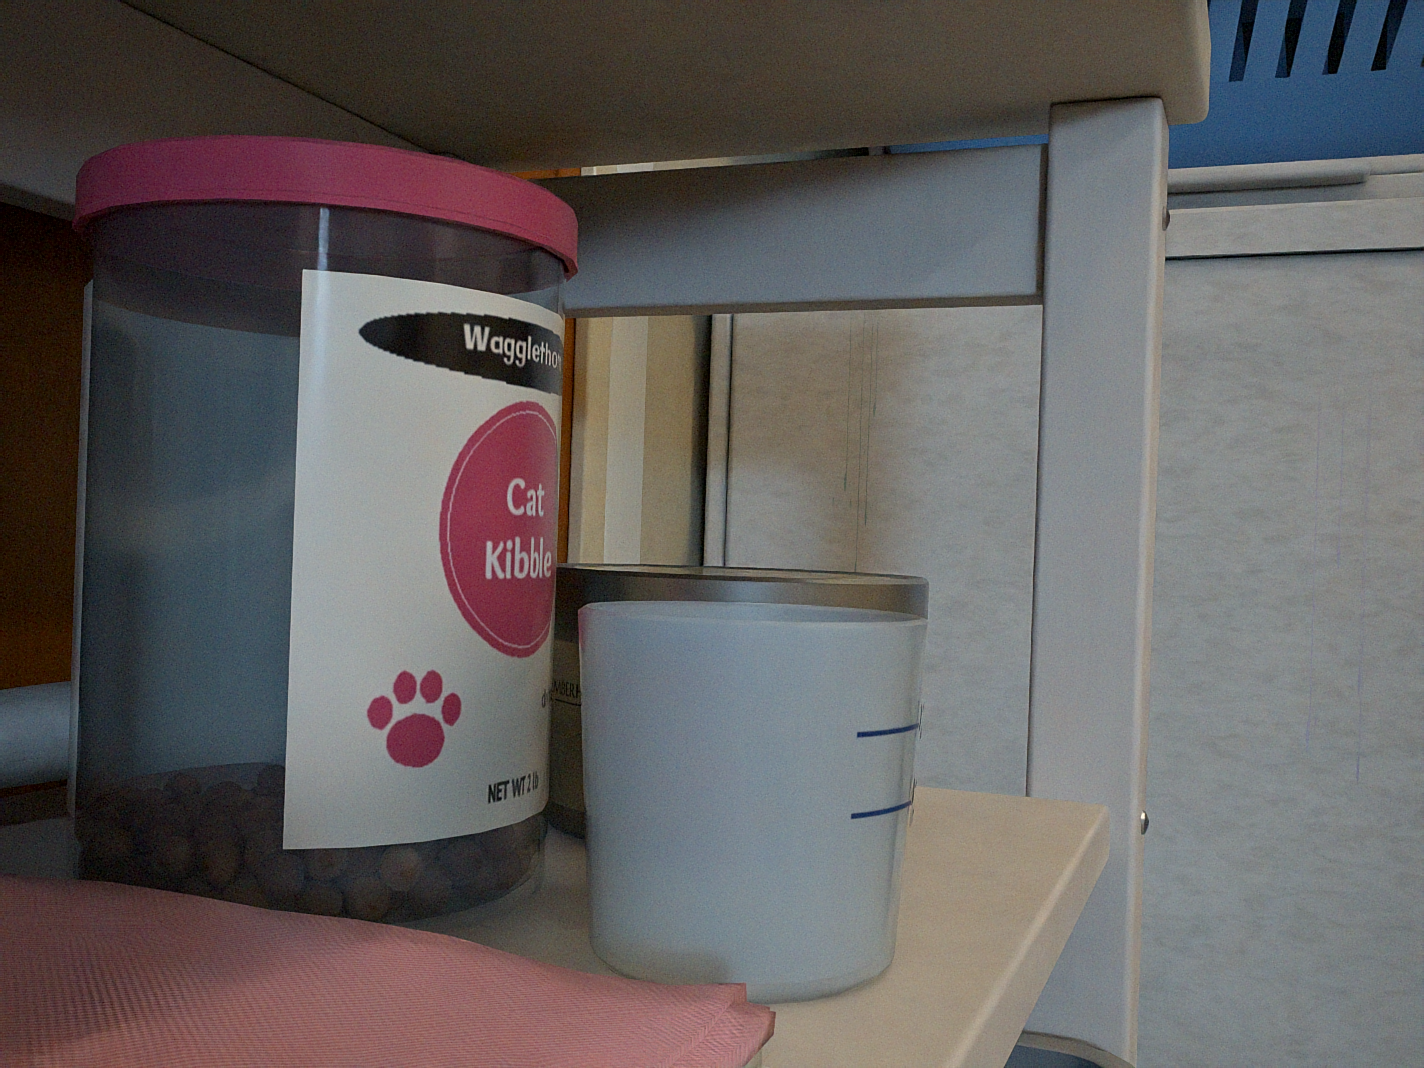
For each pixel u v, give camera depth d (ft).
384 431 0.860
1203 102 1.465
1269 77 2.641
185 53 1.339
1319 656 2.506
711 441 2.956
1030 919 0.980
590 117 1.576
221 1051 0.516
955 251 1.530
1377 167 2.541
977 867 1.133
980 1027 0.769
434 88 1.491
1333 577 2.500
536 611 0.964
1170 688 2.599
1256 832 2.542
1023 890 1.062
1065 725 1.452
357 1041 0.548
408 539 0.869
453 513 0.888
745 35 1.302
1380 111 2.588
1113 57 1.326
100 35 1.242
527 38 1.330
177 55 1.329
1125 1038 1.428
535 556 0.958
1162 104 1.430
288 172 0.836
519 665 0.941
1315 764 2.507
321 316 0.847
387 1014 0.584
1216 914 2.565
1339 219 2.491
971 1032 0.753
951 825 1.298
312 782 0.848
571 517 2.487
